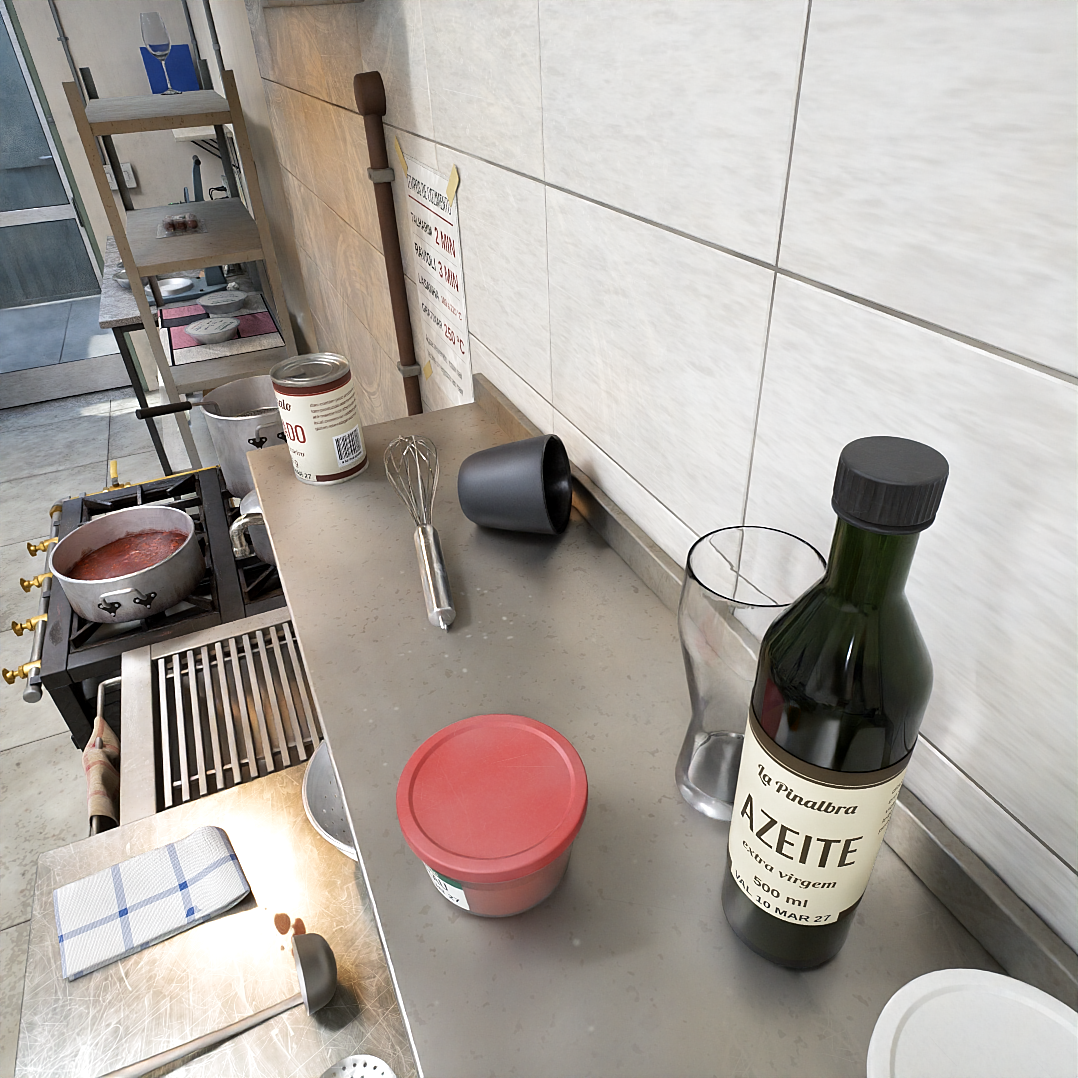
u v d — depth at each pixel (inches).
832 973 14.80
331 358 30.84
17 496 146.69
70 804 87.74
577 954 15.31
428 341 44.18
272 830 43.26
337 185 57.06
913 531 9.82
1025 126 10.77
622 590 24.70
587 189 22.66
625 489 25.66
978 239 11.85
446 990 14.86
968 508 13.32
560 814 15.39
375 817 18.14
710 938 15.45
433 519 28.65
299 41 55.87
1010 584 12.95
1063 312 10.96
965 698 14.51
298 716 60.46
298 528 28.56
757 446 18.38
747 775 13.19
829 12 13.26
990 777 14.46
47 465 156.63
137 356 181.37
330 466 30.63
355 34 41.53
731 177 16.70
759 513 19.02
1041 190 10.80
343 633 23.59
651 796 18.27
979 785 14.86
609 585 24.94
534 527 26.26
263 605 66.64
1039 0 10.18
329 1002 35.57
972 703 14.39
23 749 94.80
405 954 15.47
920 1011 12.14
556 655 22.37
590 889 16.42
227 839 41.52
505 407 33.19
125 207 110.23
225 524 77.64
